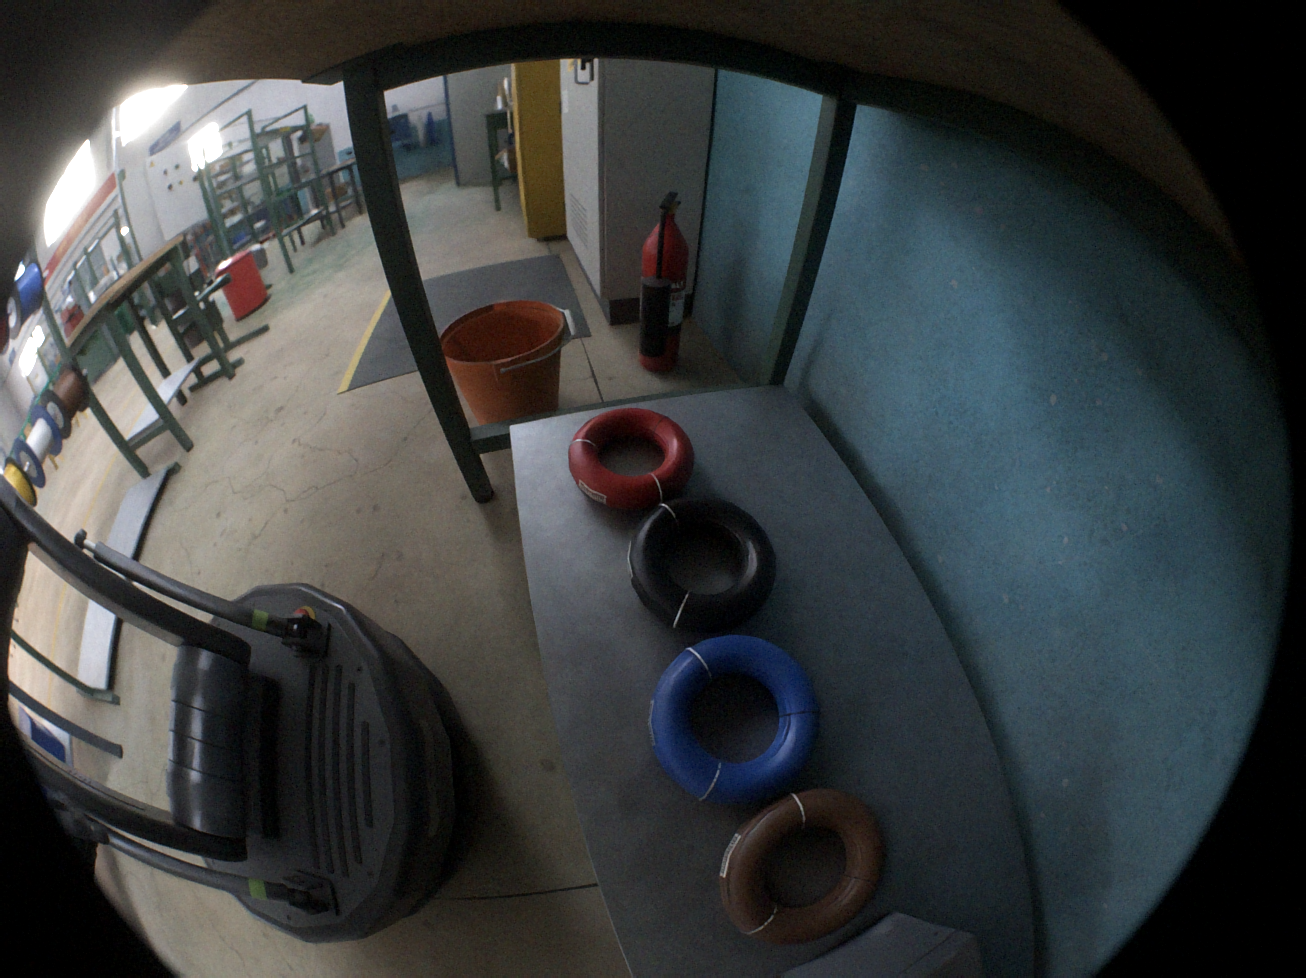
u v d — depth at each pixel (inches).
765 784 12.85
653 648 18.23
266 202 61.87
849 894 9.59
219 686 9.94
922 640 18.10
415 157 220.97
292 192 73.23
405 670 16.54
